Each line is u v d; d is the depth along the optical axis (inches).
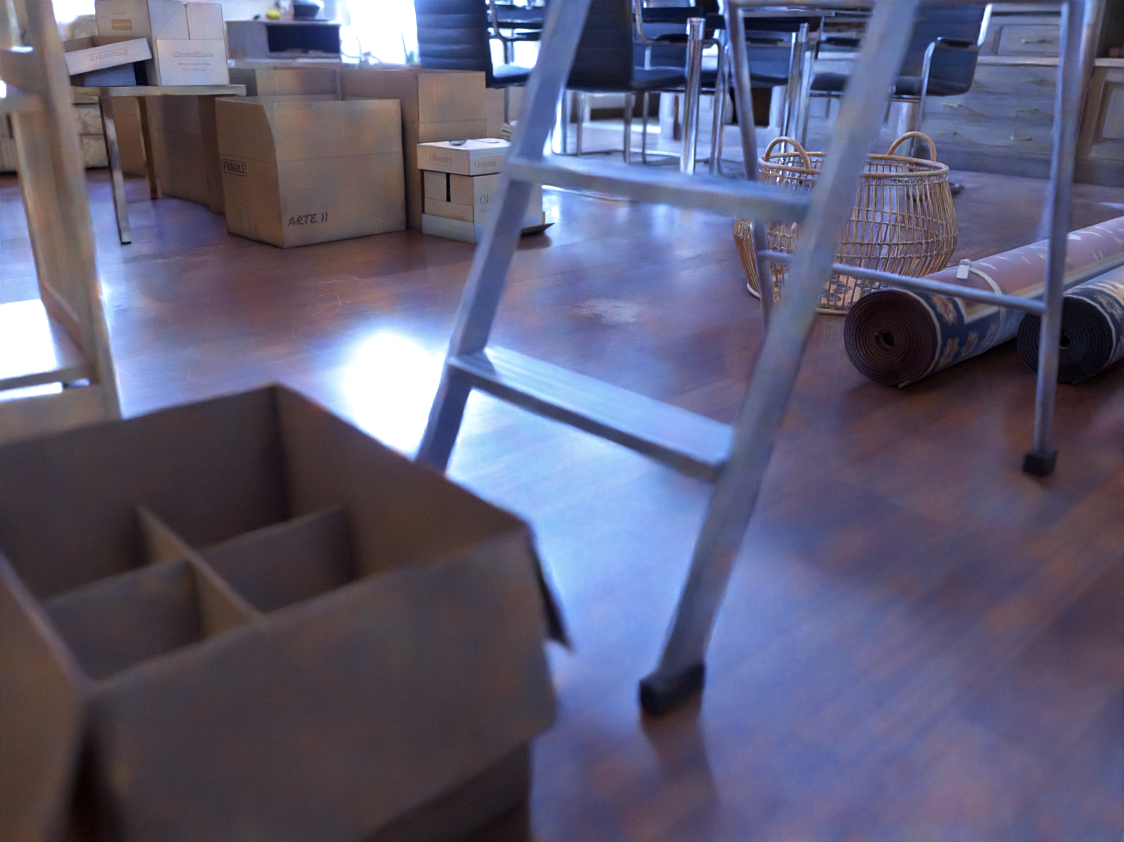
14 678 22.17
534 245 112.54
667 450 34.75
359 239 114.00
